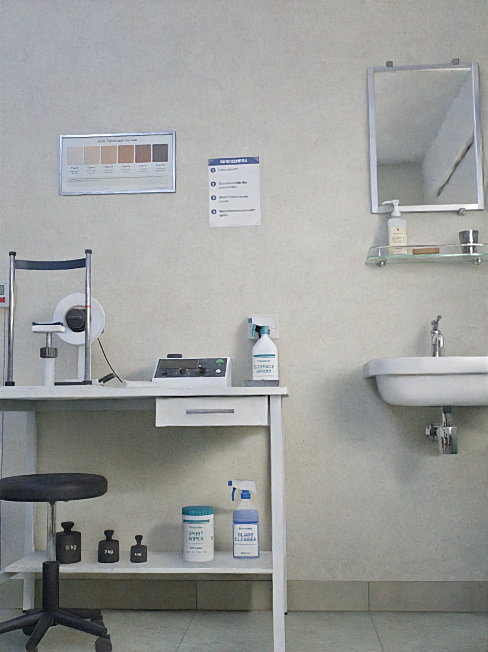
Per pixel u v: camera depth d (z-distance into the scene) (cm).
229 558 249.7
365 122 277.9
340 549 263.0
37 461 273.7
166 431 271.5
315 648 219.8
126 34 288.0
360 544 262.7
